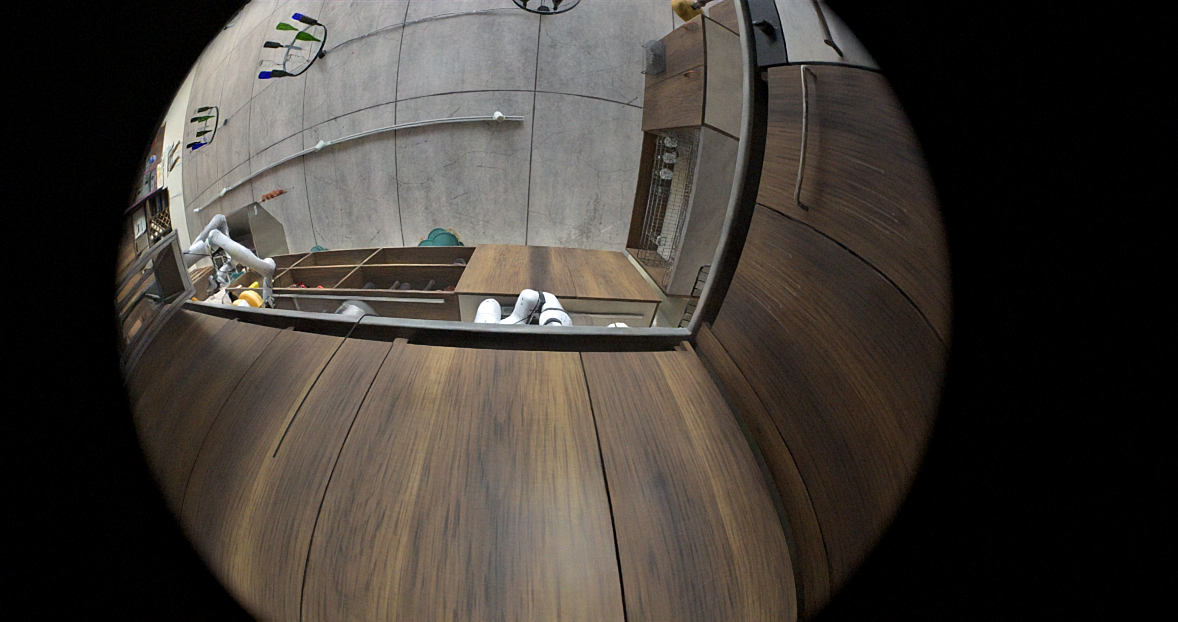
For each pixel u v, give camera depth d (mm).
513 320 1028
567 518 260
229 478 141
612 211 2270
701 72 669
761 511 208
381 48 1263
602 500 281
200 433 155
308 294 1220
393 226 2279
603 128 1855
